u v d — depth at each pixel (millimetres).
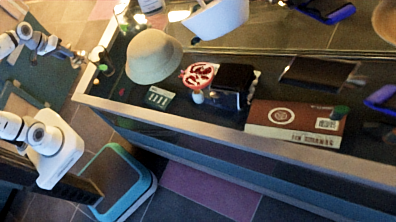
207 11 719
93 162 1718
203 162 1235
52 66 2270
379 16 580
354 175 524
